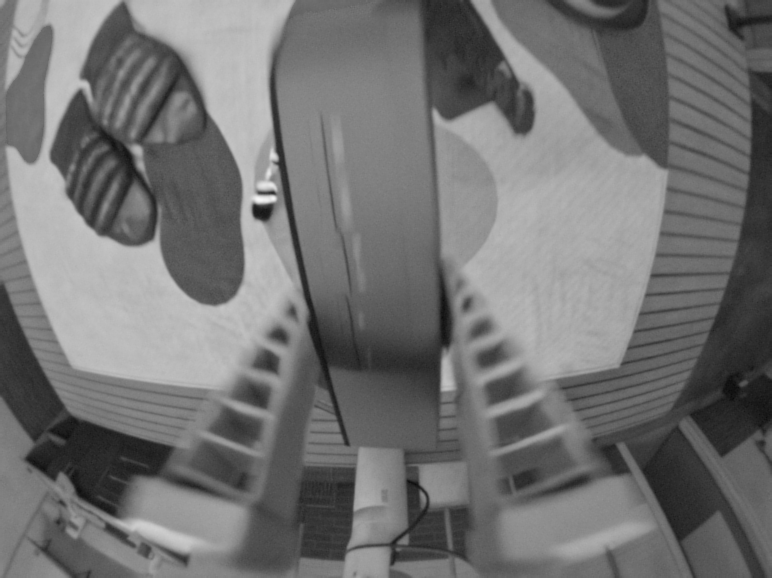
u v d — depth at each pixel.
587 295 0.409
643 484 1.481
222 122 0.309
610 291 0.406
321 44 0.058
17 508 0.802
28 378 1.454
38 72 0.210
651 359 0.474
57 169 0.295
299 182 0.073
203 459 0.055
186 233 0.370
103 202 0.298
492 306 0.417
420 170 0.068
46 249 0.369
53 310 0.432
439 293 0.089
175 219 0.360
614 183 0.335
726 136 0.271
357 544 0.361
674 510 1.590
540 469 0.061
